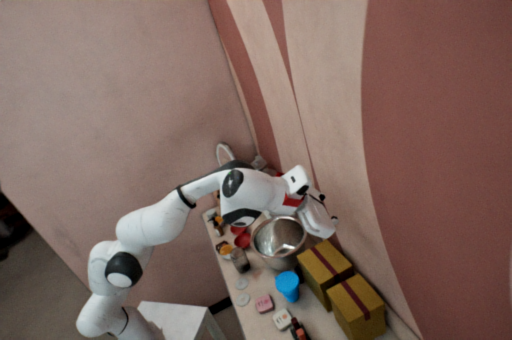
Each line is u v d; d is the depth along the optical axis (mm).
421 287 679
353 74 580
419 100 455
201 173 1659
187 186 818
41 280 3092
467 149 413
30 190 1402
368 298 857
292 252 1107
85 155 1422
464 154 421
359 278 919
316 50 669
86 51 1262
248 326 1061
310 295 1091
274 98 1066
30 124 1298
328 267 978
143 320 1165
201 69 1444
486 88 353
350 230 927
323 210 761
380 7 450
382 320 872
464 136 409
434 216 535
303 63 752
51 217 1482
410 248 653
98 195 1517
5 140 1291
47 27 1188
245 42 1103
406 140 520
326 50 632
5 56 1180
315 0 594
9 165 1333
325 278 946
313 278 972
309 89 782
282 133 1151
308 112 848
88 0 1198
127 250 826
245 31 1053
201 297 2018
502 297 467
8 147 1304
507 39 312
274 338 996
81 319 971
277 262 1149
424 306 702
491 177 397
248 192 649
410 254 663
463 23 346
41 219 1470
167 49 1361
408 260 682
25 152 1334
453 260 538
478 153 400
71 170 1427
